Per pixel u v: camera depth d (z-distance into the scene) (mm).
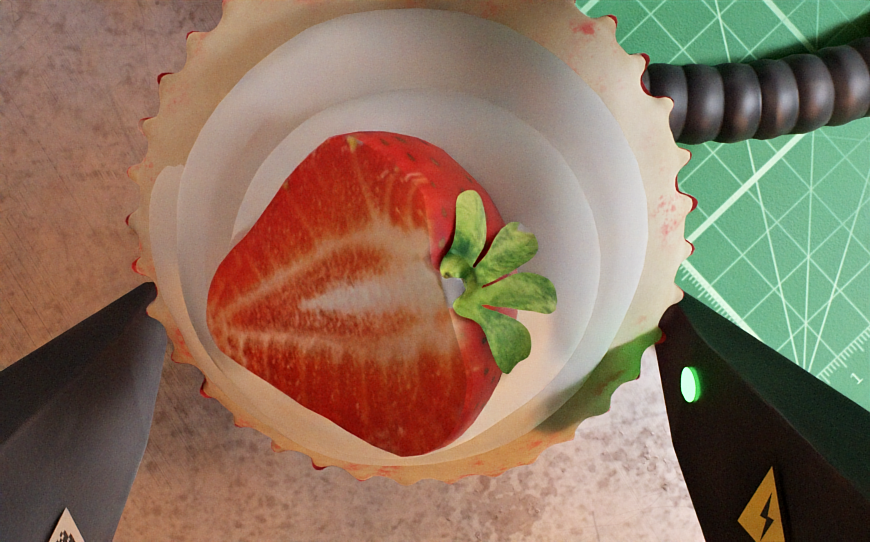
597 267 97
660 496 198
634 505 198
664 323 126
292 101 92
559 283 94
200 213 96
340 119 88
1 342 190
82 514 103
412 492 195
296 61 93
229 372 101
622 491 198
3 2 187
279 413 102
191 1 189
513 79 94
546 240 92
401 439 80
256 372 92
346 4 101
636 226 102
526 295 74
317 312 83
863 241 195
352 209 76
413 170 73
